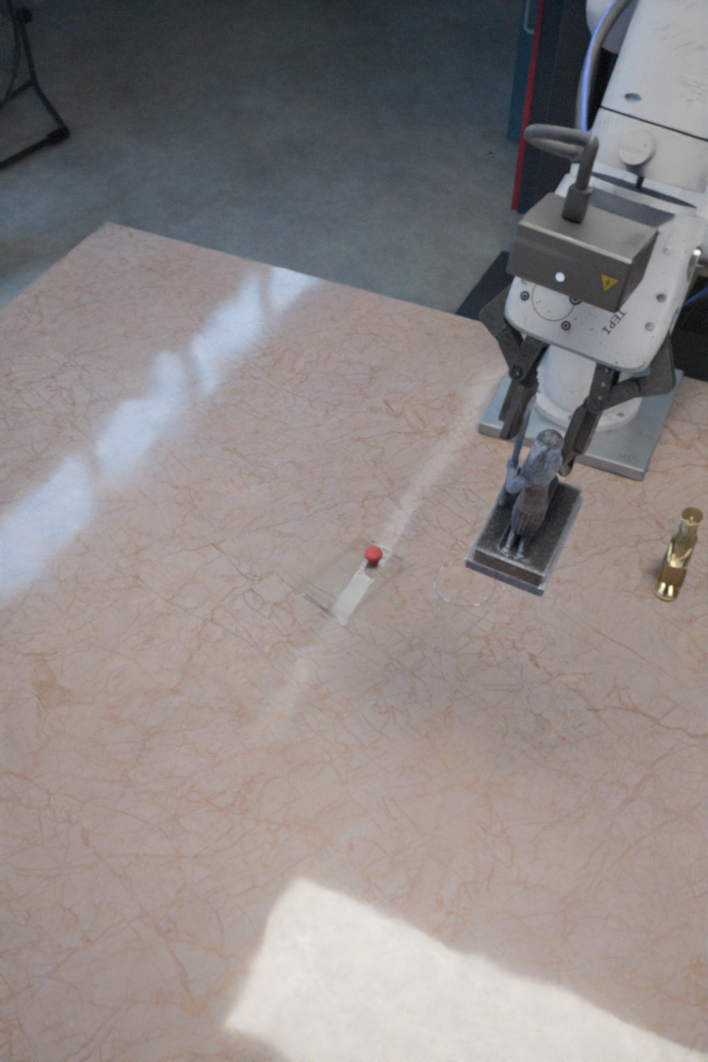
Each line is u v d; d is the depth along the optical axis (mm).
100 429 1163
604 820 844
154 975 759
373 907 794
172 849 825
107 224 1453
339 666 946
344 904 796
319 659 951
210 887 804
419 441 1151
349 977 759
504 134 3143
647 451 1117
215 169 2993
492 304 682
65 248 2710
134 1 3830
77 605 992
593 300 557
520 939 778
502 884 807
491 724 905
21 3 3813
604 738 896
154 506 1082
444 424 1171
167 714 910
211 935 779
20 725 902
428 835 834
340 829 838
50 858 820
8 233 2758
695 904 797
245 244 2726
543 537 751
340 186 2930
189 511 1077
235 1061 720
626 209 610
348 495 1094
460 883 807
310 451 1140
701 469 1123
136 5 3805
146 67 3450
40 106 3256
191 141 3105
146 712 912
